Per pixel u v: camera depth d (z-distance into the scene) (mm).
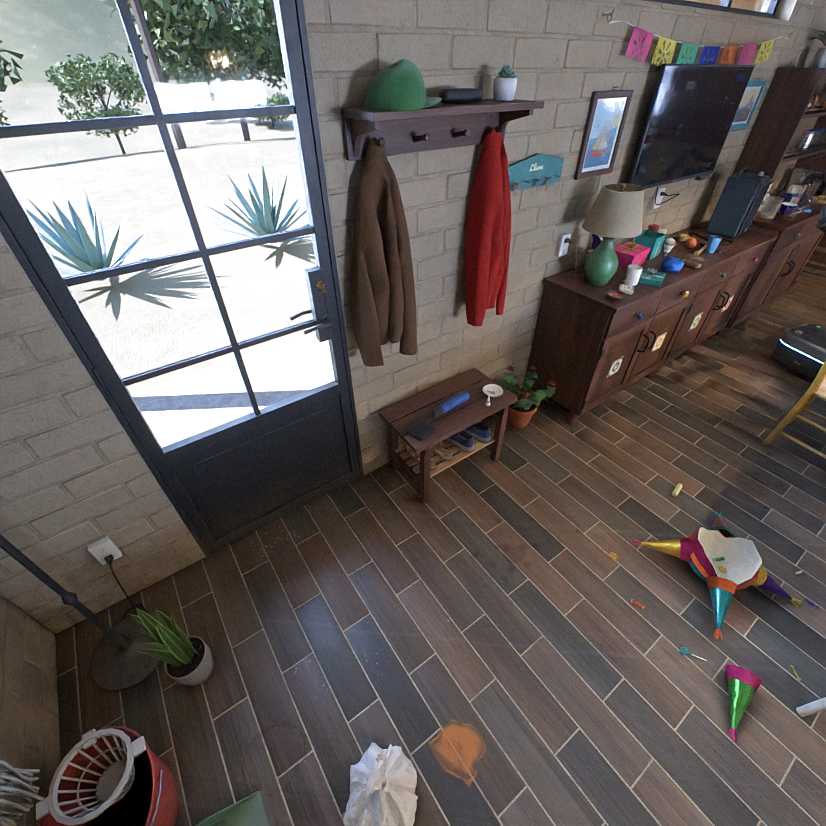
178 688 1542
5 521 1336
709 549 1925
